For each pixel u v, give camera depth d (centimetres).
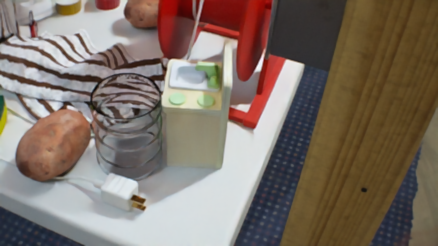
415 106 36.5
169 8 60.6
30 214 56.4
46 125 55.7
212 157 59.1
